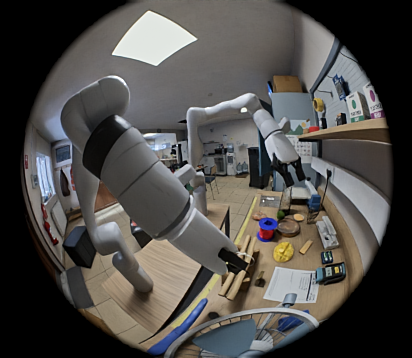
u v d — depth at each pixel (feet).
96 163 0.245
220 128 16.604
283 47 1.640
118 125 0.281
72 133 0.176
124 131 0.291
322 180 2.150
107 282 0.756
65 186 4.962
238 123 15.033
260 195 3.108
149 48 1.816
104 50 0.935
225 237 0.414
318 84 1.210
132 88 3.942
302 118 2.460
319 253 0.837
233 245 0.429
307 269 0.726
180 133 19.264
